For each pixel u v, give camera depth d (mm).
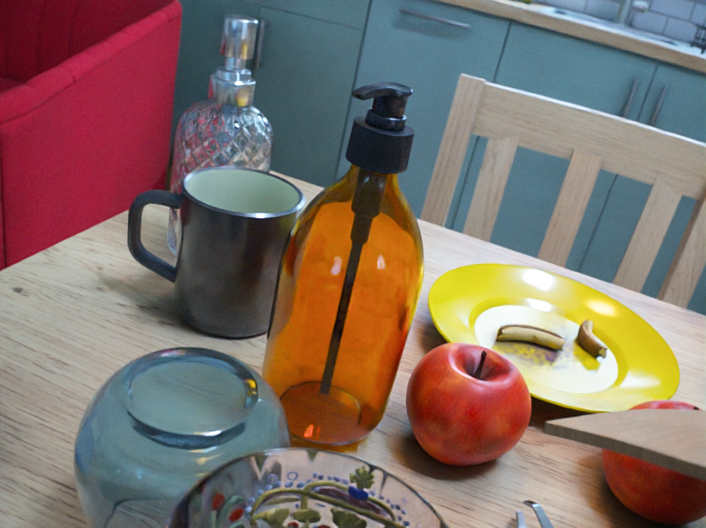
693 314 623
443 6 2001
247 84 476
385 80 2156
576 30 1875
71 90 978
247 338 448
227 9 2258
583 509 363
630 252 900
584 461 400
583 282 638
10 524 282
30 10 1818
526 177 2110
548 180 2088
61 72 950
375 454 373
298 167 2392
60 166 987
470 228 951
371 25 2103
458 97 889
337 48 2173
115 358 401
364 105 2215
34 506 294
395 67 2128
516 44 1967
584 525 352
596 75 1918
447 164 919
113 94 1213
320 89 2249
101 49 1122
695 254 863
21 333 403
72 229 1100
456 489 360
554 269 651
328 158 2336
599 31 1854
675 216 1985
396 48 2103
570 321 550
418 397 365
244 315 435
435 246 644
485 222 943
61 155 983
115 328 428
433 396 356
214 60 2350
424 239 653
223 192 467
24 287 447
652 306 620
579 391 459
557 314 556
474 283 554
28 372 373
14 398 352
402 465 369
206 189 457
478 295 544
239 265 414
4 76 1907
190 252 419
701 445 194
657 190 867
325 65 2210
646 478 342
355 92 282
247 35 461
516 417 355
